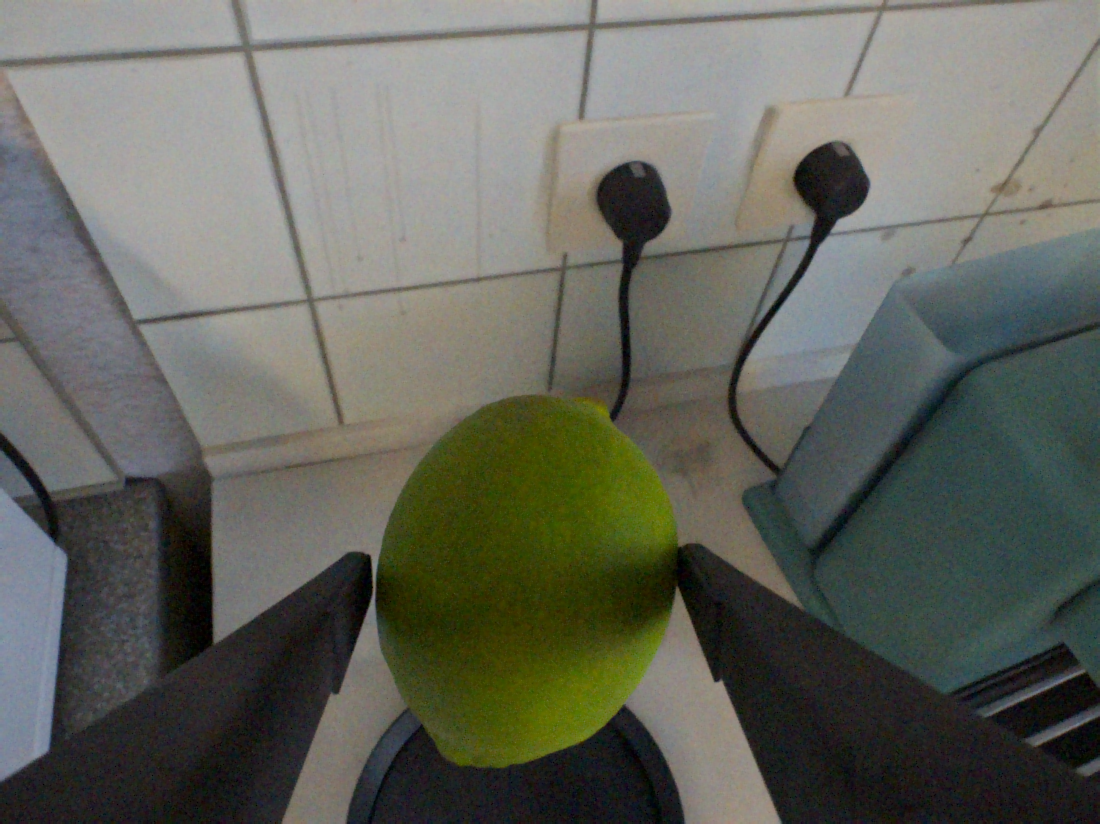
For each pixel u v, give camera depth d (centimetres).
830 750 8.4
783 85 41.3
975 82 44.4
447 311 48.7
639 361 58.1
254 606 50.0
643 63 38.2
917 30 40.6
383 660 48.7
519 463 13.5
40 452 49.6
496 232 44.5
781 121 42.4
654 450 59.2
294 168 38.0
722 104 41.3
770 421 61.6
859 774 7.8
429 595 13.1
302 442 54.3
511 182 42.0
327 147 37.6
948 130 46.9
